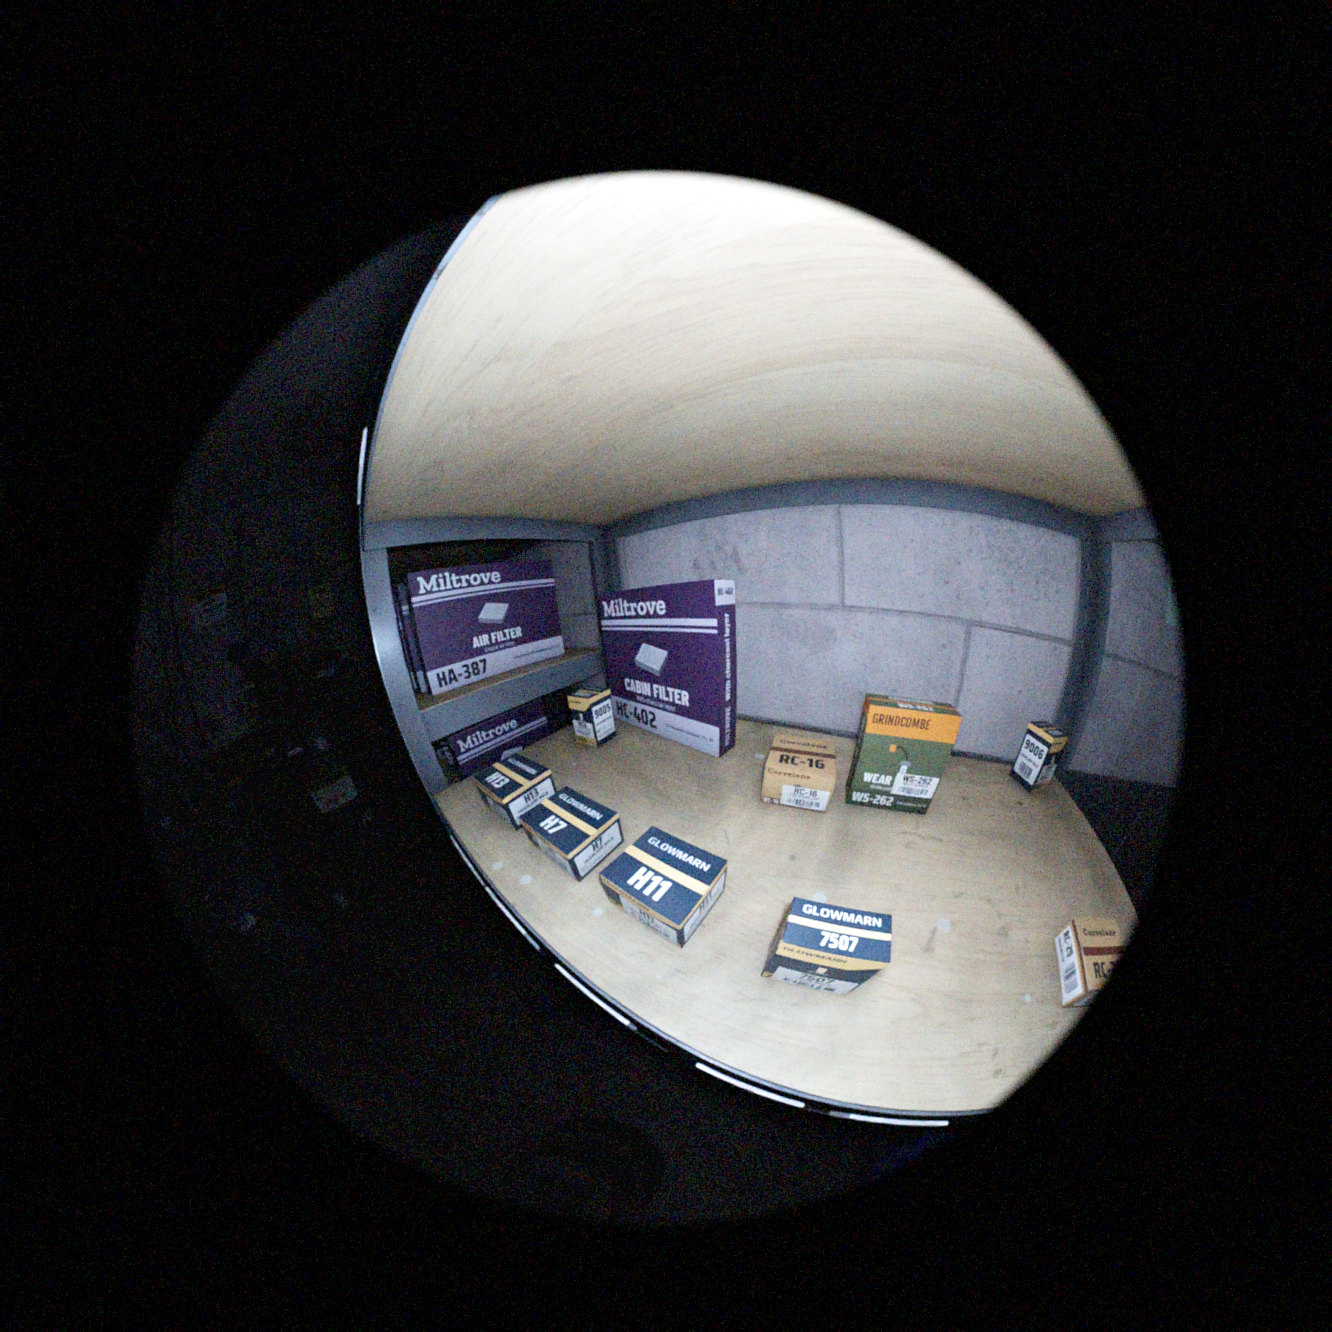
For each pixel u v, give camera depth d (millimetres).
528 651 541
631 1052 565
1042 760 151
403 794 1843
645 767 385
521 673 471
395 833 1284
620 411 159
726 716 379
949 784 241
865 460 204
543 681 499
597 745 444
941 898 128
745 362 100
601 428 181
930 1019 53
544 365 92
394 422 87
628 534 498
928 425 104
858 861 193
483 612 449
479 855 237
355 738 1123
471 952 917
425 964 777
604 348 87
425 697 396
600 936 166
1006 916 79
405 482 166
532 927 170
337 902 796
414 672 428
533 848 252
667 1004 116
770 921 164
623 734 485
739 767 362
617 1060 531
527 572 504
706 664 355
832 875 188
